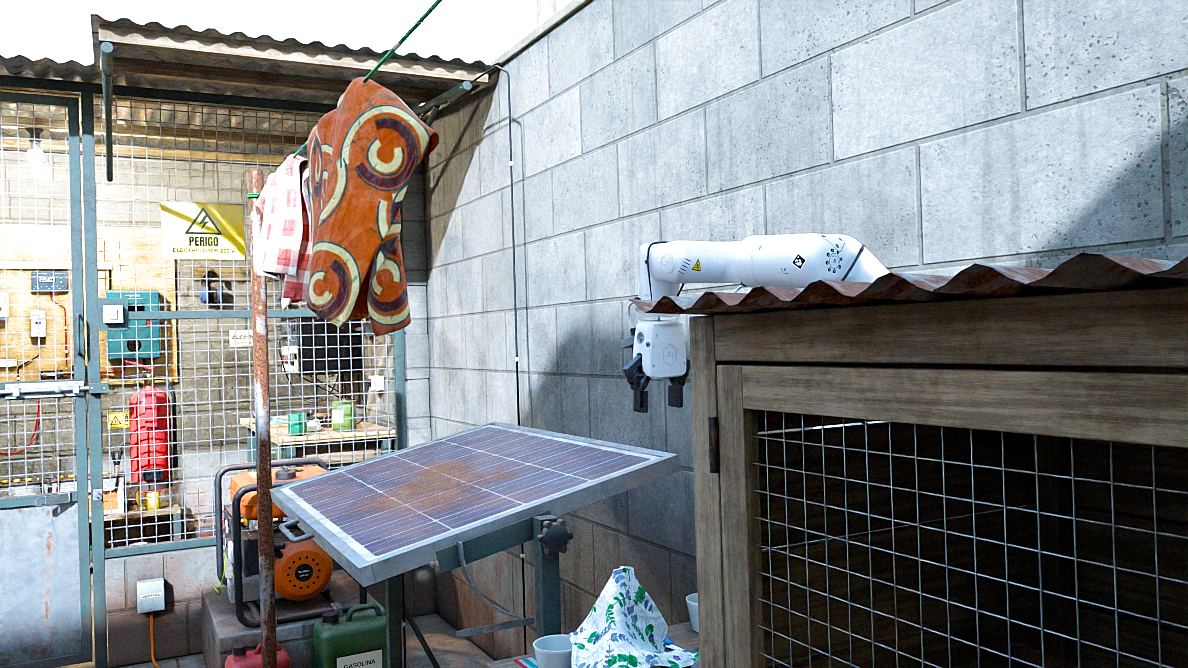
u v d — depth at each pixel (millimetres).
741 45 1961
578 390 2685
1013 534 1262
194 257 3556
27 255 4921
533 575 3006
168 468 3572
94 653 3535
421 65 3044
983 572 1232
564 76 2721
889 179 1597
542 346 2903
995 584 1243
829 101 1726
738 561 961
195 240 3559
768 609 1064
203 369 5332
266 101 3682
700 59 2097
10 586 3253
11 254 4887
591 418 2616
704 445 1017
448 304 3703
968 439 1225
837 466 1117
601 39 2513
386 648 2931
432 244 3870
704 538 1021
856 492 1131
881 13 1605
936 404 725
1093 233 1268
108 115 3058
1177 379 560
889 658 1150
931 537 1189
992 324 680
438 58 3050
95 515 3370
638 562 2397
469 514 1782
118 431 5119
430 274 3903
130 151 5072
